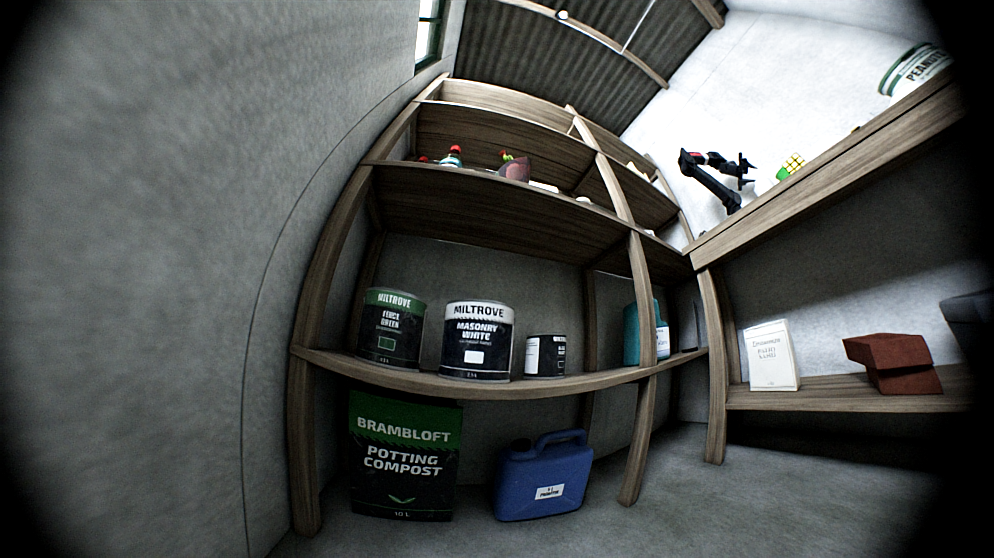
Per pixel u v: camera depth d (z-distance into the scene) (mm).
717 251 363
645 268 458
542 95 1218
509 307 422
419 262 662
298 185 221
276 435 142
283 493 96
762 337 196
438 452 302
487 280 684
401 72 395
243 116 74
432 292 634
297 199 229
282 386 196
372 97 331
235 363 109
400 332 380
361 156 412
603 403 577
